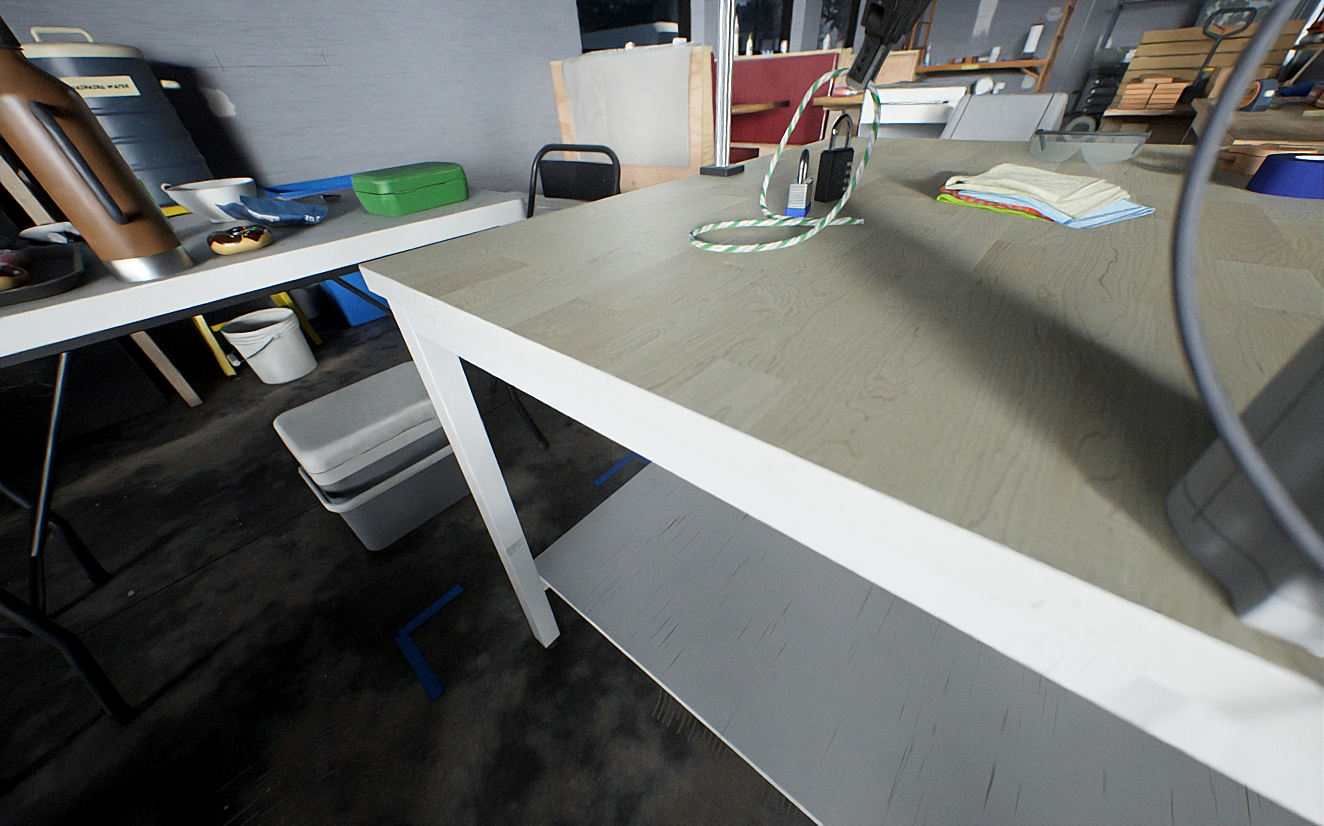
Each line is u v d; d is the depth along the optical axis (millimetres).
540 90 2916
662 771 769
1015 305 322
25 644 1003
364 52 2197
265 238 773
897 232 477
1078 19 6127
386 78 2297
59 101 560
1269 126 1018
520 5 2646
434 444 1167
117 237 631
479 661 930
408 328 495
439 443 1177
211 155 1940
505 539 718
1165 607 142
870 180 707
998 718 611
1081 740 587
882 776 566
